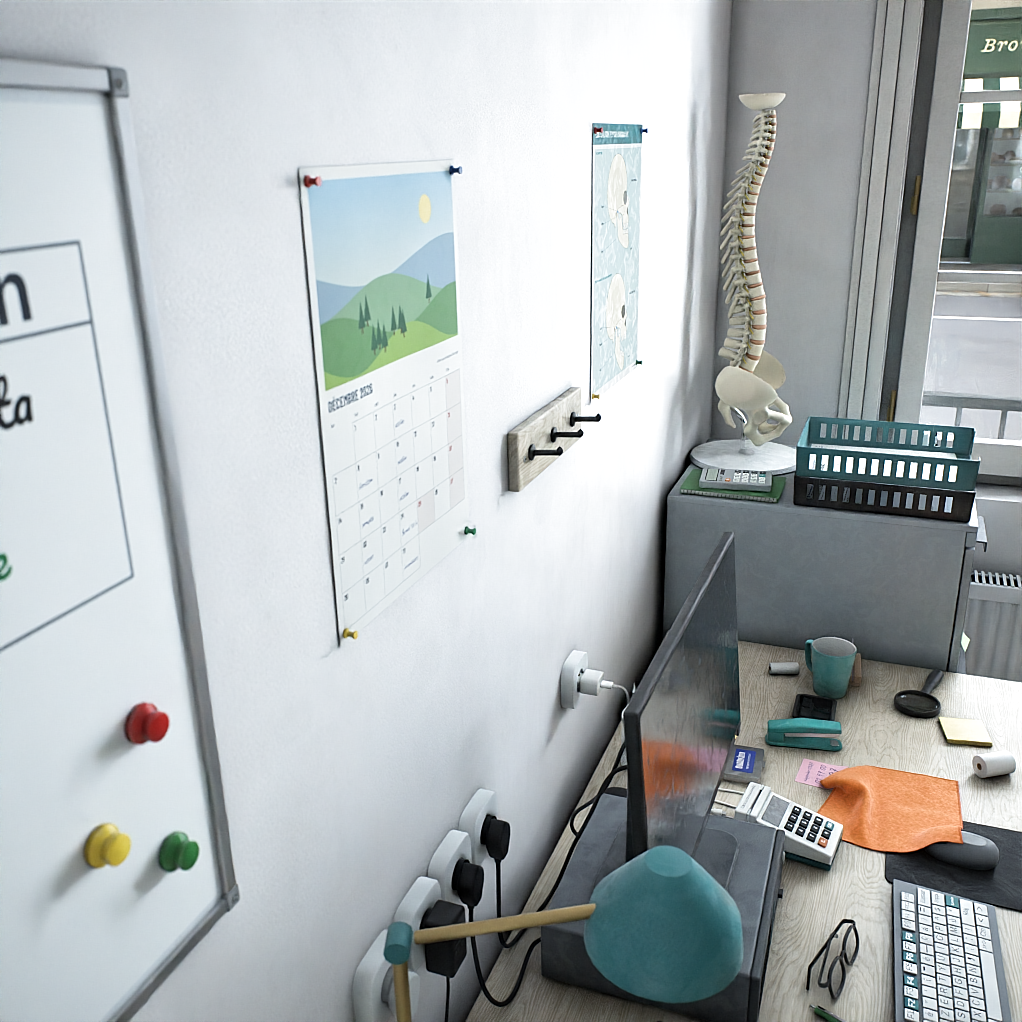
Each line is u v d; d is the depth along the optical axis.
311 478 0.859
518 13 1.175
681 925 0.836
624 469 1.882
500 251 1.201
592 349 1.596
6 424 0.543
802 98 2.394
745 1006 1.241
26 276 0.545
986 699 1.984
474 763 1.303
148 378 0.642
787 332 2.581
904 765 1.782
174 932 0.729
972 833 1.558
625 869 0.886
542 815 1.618
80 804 0.626
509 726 1.418
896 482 2.023
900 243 2.537
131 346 0.625
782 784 1.737
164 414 0.654
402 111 0.941
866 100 2.348
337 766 0.957
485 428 1.216
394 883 1.109
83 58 0.582
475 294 1.145
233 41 0.704
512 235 1.231
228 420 0.744
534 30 1.228
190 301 0.690
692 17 2.007
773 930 1.418
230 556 0.764
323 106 0.817
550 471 1.469
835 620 2.148
